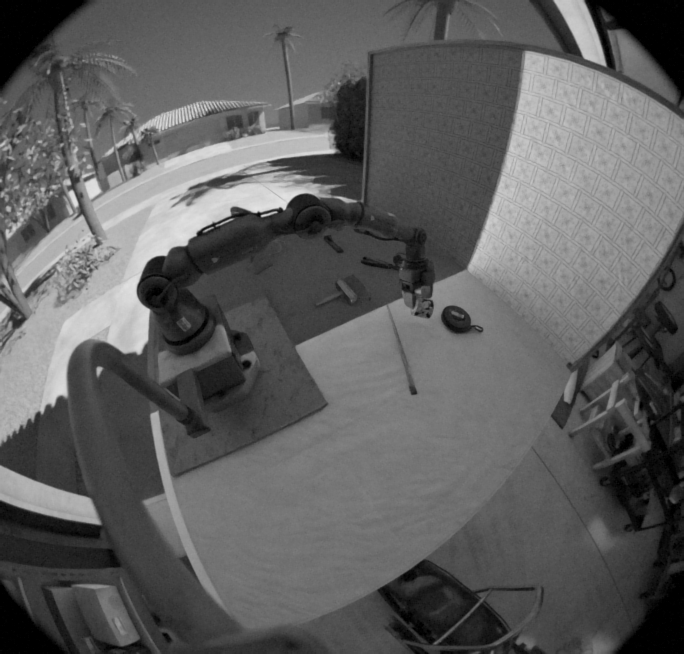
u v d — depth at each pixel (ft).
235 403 1.735
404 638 1.078
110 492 0.170
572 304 1.721
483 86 1.264
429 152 2.477
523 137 1.338
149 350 2.111
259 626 0.684
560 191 1.336
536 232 1.815
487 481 1.353
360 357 2.084
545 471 3.199
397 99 2.273
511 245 2.182
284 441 1.614
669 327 2.241
